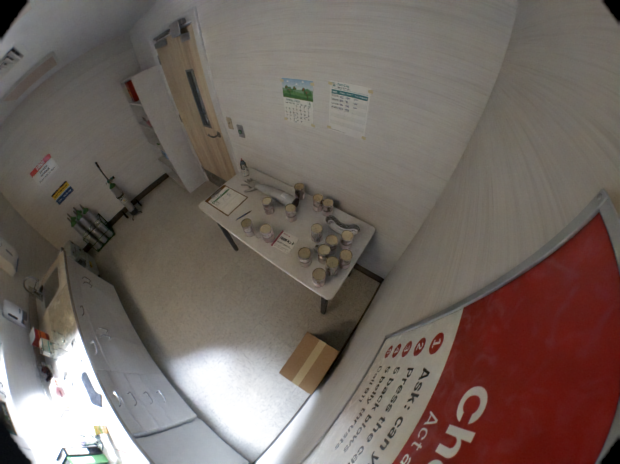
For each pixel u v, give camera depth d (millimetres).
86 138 1519
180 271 1965
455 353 167
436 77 561
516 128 232
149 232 2287
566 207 92
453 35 410
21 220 882
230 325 1657
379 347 482
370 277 1932
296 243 1286
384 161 989
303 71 852
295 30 692
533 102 174
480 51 393
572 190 87
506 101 304
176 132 2065
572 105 82
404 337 362
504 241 187
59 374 471
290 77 916
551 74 114
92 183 1853
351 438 232
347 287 1881
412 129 777
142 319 1609
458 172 664
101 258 2019
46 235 1350
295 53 791
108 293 1473
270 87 1034
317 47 718
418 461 92
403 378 244
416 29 466
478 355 130
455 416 102
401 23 476
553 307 75
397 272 1127
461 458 62
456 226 424
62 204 1506
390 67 633
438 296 325
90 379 547
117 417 476
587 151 67
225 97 1304
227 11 719
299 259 1141
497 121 349
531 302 100
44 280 846
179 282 1888
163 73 1484
